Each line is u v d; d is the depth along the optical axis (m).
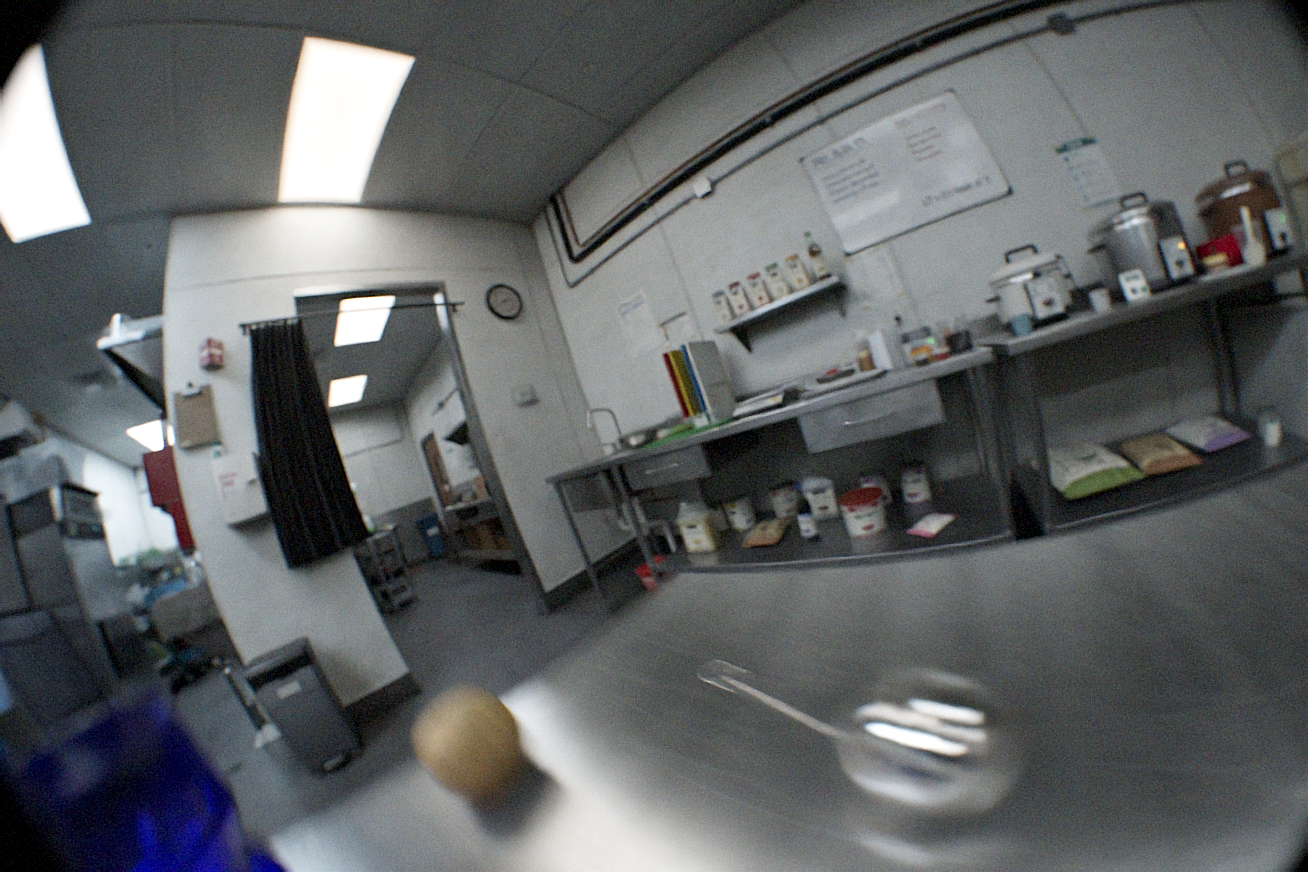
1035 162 1.029
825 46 1.364
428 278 2.218
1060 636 0.095
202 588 0.917
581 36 1.339
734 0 1.272
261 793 0.679
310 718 0.980
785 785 0.096
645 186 2.277
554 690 0.194
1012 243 1.230
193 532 0.932
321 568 1.424
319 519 1.429
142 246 0.780
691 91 1.883
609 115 2.049
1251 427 0.468
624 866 0.077
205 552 0.963
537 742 0.149
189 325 0.996
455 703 0.124
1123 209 0.648
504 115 1.725
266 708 0.845
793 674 0.154
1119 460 0.828
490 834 0.092
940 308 1.524
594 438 3.098
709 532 1.958
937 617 0.148
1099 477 0.839
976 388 1.511
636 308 2.578
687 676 0.179
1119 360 1.038
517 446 2.544
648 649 0.217
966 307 1.448
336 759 0.964
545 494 2.629
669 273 2.357
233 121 0.722
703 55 1.684
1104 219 0.733
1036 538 1.203
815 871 0.061
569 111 1.896
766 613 0.216
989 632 0.121
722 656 0.187
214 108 0.587
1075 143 0.868
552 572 2.510
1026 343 0.828
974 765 0.069
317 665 1.151
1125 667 0.064
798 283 1.766
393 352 4.335
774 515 2.184
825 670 0.148
